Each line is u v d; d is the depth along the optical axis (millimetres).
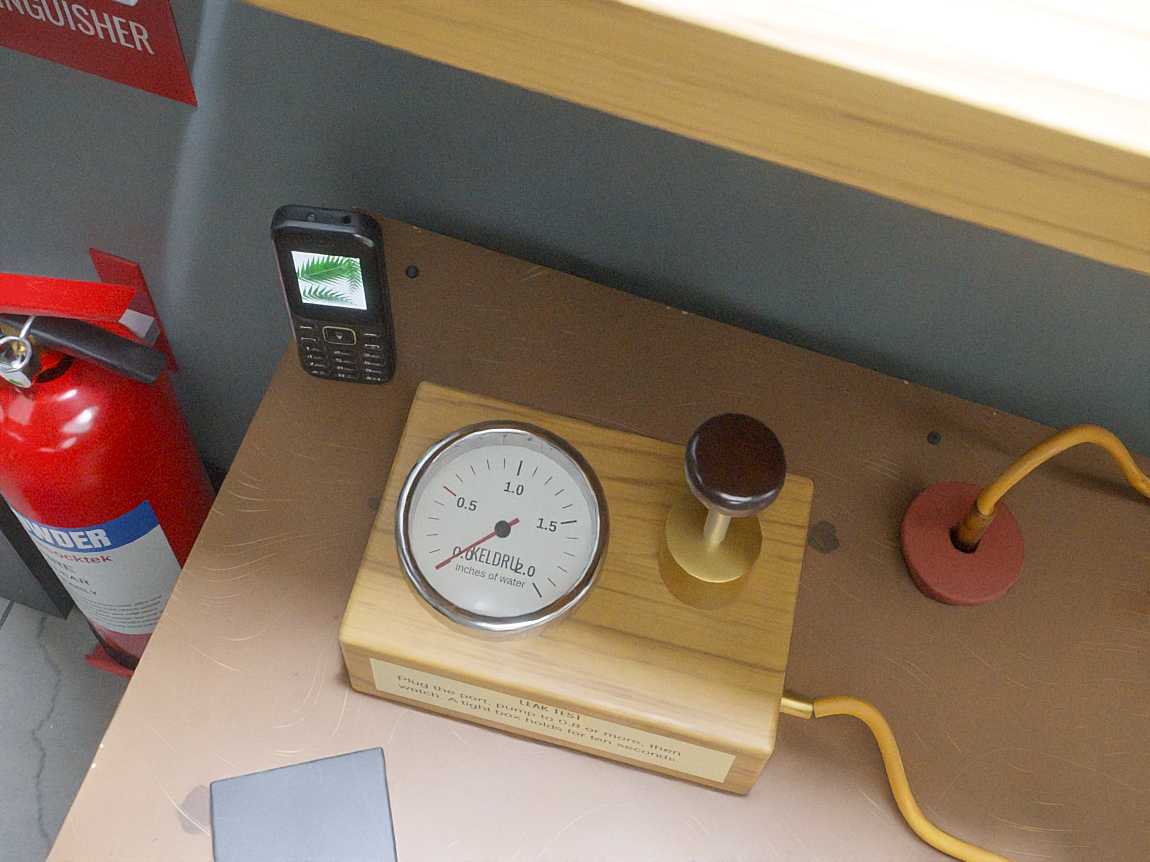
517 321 743
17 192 950
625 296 755
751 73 248
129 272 982
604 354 736
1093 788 640
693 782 630
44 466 919
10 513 1354
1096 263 672
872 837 623
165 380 981
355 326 669
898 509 703
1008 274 698
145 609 1110
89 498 944
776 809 626
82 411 920
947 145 247
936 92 239
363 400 714
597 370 731
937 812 630
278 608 657
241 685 638
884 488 708
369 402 713
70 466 923
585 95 267
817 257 735
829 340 792
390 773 623
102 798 610
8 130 888
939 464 717
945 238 691
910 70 239
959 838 625
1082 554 697
